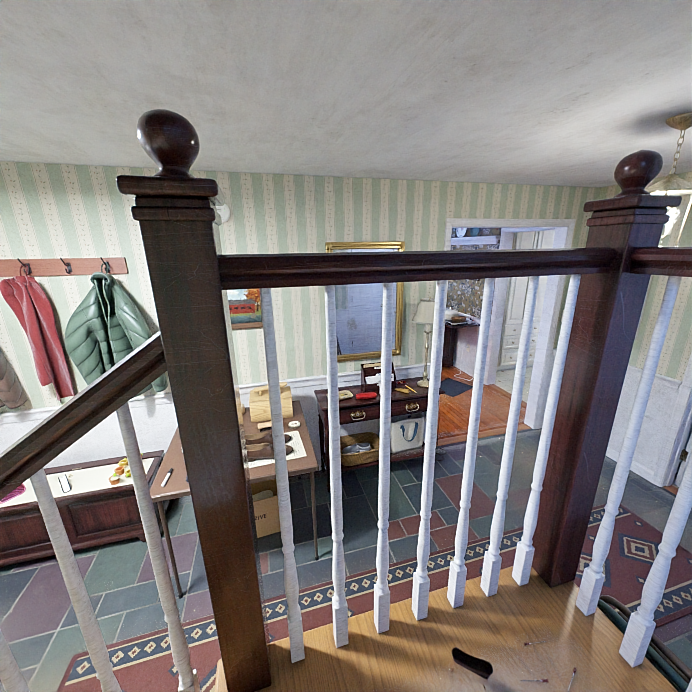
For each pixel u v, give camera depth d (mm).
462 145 1593
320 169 2040
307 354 2559
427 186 2447
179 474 1764
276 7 665
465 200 2560
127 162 1826
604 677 738
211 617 1740
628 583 1888
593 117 1269
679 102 1149
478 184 2552
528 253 620
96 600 1842
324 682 735
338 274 540
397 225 2468
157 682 1486
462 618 856
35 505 1926
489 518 2350
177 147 424
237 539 598
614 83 1003
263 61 855
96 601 1837
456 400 4142
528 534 889
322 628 837
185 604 1814
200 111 1160
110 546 2173
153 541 591
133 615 1763
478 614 864
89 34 743
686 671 824
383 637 816
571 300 705
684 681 801
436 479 2748
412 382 2758
